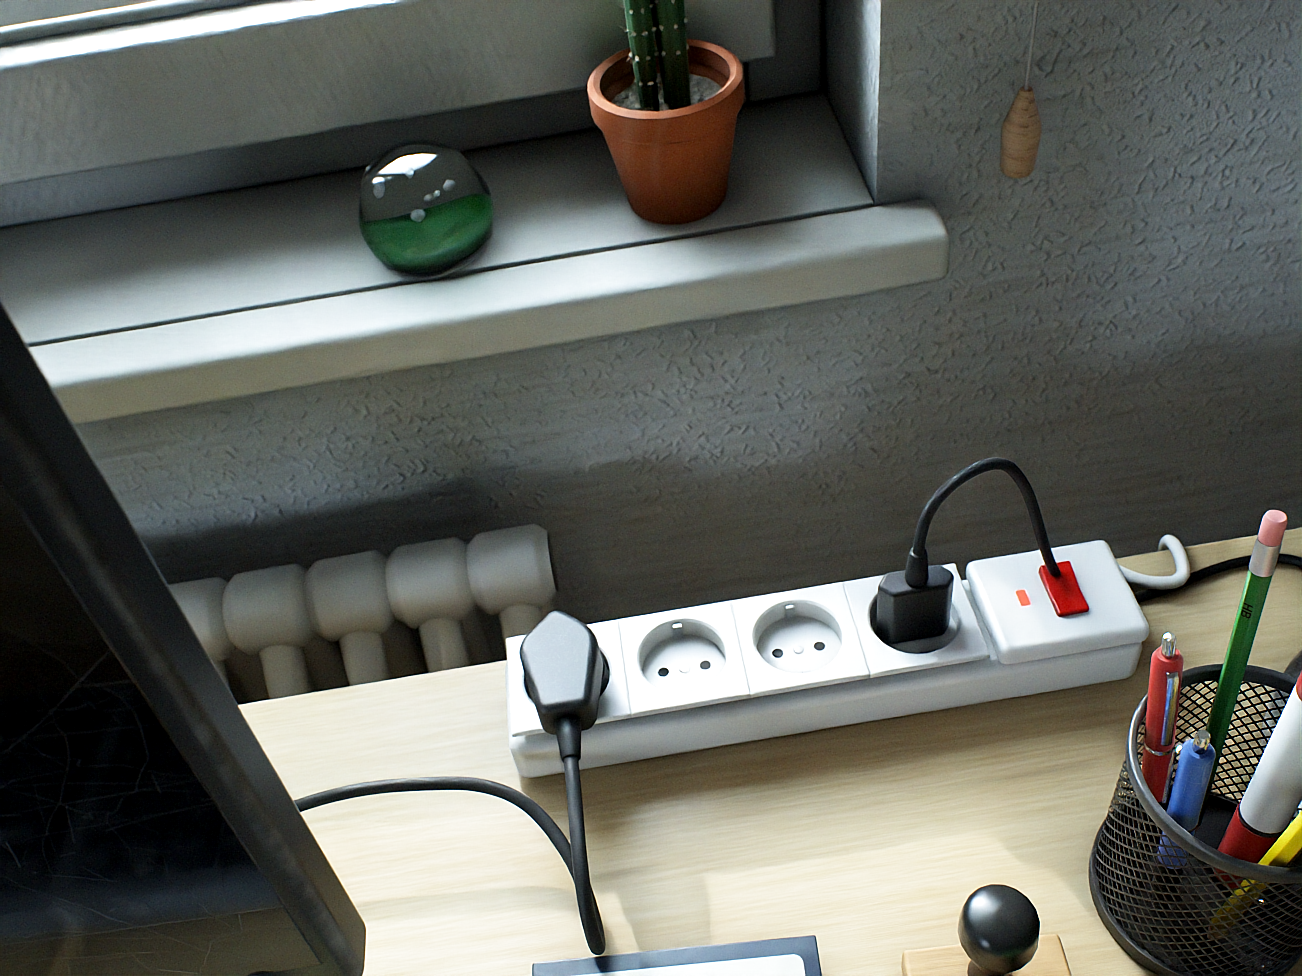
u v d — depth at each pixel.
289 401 0.698
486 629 0.865
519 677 0.553
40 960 0.357
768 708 0.544
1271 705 0.532
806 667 0.552
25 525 0.244
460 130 0.717
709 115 0.602
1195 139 0.646
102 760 0.297
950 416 0.770
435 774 0.570
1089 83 0.615
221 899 0.345
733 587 0.864
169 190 0.722
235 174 0.720
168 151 0.666
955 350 0.731
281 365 0.630
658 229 0.654
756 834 0.532
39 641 0.267
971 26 0.586
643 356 0.706
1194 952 0.451
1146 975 0.474
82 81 0.633
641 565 0.836
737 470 0.781
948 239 0.626
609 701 0.539
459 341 0.632
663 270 0.630
